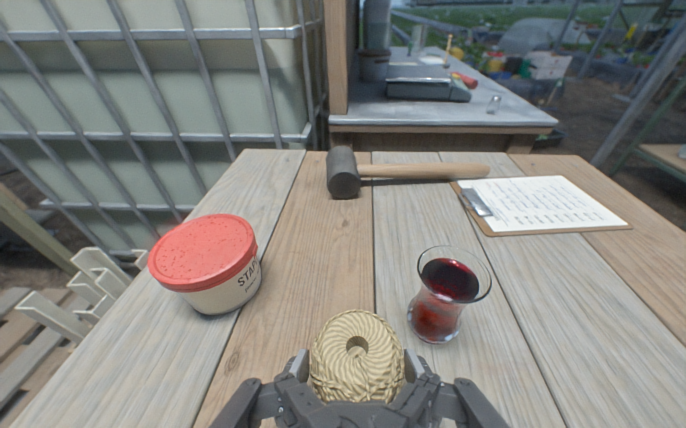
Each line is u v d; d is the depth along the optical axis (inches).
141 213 34.22
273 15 20.17
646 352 9.76
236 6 19.48
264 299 11.74
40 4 20.12
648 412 8.34
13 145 29.05
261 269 13.08
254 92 23.61
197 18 20.12
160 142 27.68
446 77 26.77
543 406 8.50
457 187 18.46
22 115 25.94
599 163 78.93
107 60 22.54
